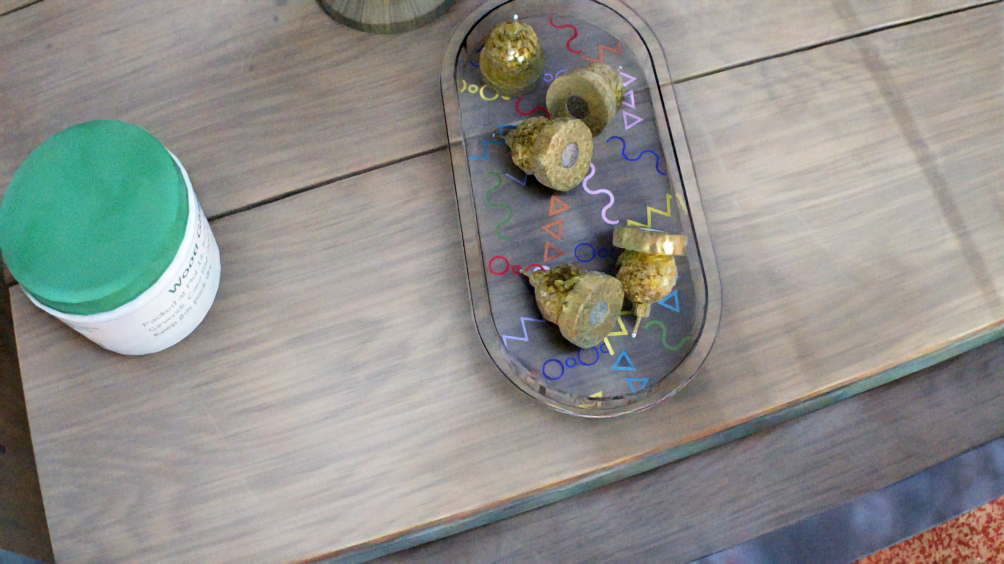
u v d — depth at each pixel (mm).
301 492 506
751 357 532
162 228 456
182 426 517
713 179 568
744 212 561
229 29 604
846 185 568
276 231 556
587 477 525
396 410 521
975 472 682
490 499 505
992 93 592
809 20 608
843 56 599
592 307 504
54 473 507
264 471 509
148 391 523
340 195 564
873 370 531
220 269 542
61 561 490
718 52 598
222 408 521
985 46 604
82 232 456
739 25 606
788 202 564
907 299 543
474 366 530
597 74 544
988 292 545
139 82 591
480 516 519
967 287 546
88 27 606
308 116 582
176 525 498
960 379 708
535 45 560
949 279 548
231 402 522
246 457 512
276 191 565
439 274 548
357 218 559
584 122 554
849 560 661
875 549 664
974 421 696
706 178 568
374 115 582
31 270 449
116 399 522
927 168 572
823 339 535
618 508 677
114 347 510
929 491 678
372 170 574
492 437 517
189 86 590
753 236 556
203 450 513
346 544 497
